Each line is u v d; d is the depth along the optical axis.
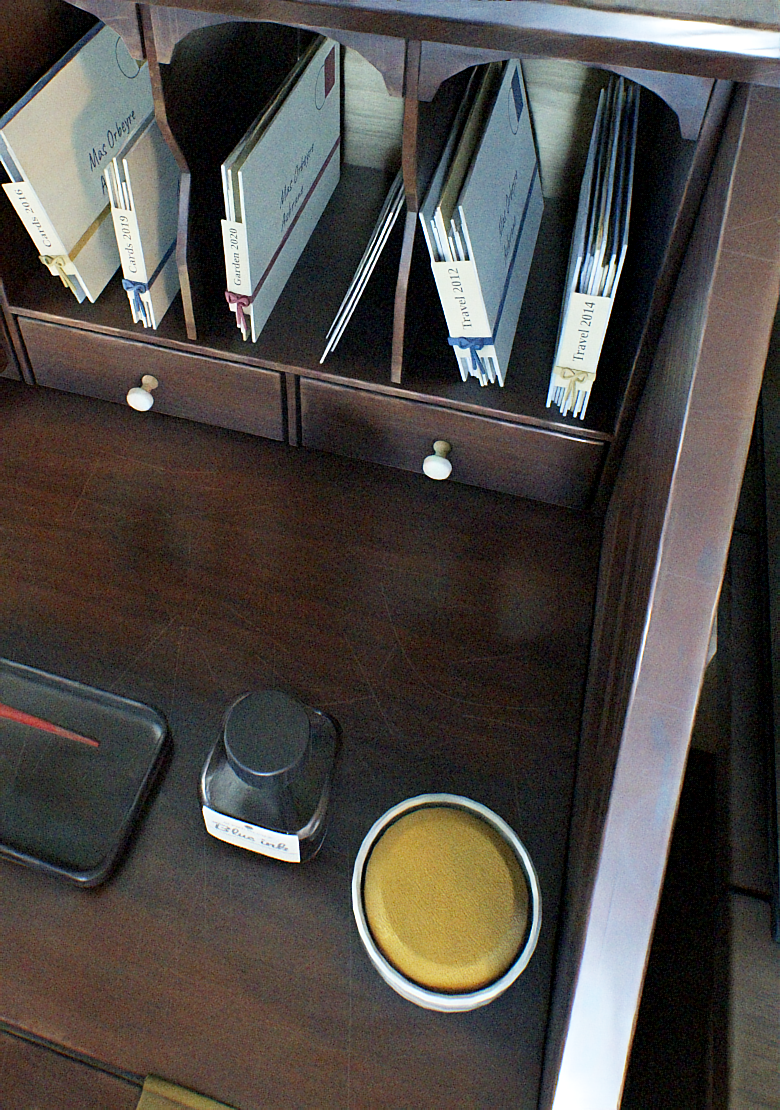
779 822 0.409
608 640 0.414
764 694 0.465
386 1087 0.355
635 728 0.328
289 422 0.560
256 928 0.392
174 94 0.450
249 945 0.388
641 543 0.372
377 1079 0.356
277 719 0.392
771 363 0.581
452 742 0.446
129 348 0.559
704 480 0.327
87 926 0.393
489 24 0.325
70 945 0.389
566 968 0.351
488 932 0.370
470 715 0.455
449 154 0.498
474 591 0.503
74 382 0.597
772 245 0.326
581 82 0.580
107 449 0.574
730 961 0.391
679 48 0.311
